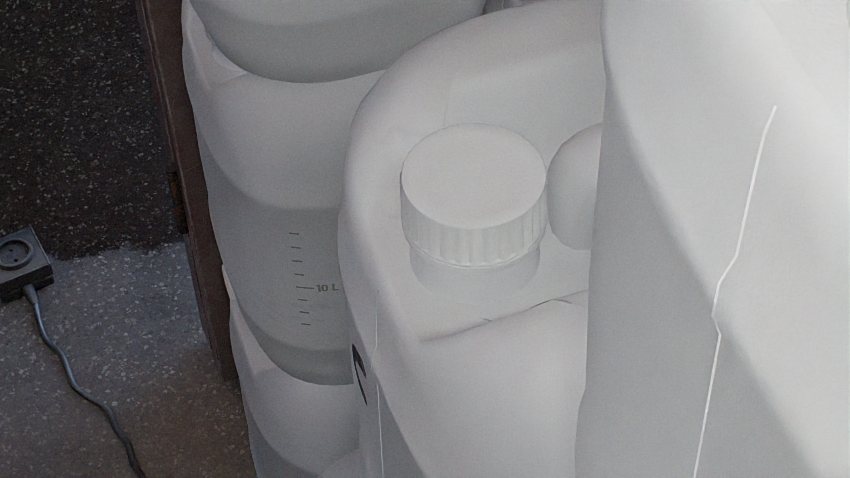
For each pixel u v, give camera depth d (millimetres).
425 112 794
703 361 369
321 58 1275
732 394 356
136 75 2449
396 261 775
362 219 791
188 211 1837
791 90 305
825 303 304
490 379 705
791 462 335
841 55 307
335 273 1450
